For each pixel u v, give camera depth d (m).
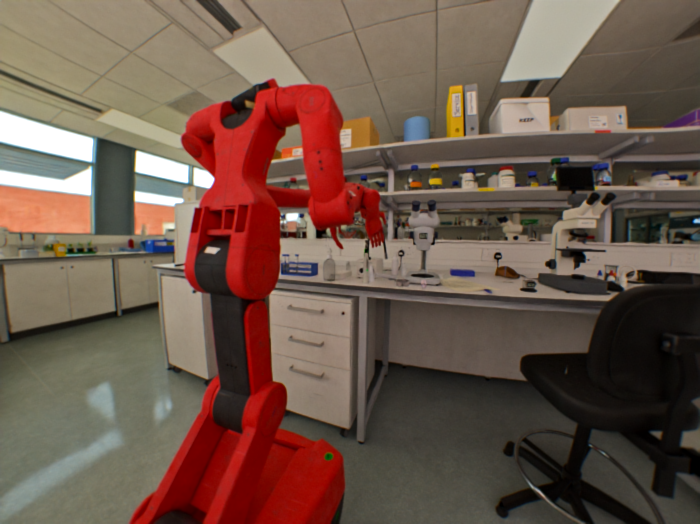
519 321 1.419
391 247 1.713
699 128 0.832
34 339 1.816
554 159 1.126
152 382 1.470
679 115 1.953
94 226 3.041
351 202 0.538
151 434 1.028
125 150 3.438
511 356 1.441
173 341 1.571
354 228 5.308
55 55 1.399
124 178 3.467
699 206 1.059
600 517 0.645
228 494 0.409
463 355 1.550
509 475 0.863
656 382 0.463
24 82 1.655
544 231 6.433
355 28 1.450
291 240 2.013
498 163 1.470
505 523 0.669
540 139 1.150
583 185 0.898
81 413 1.070
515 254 1.430
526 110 1.142
